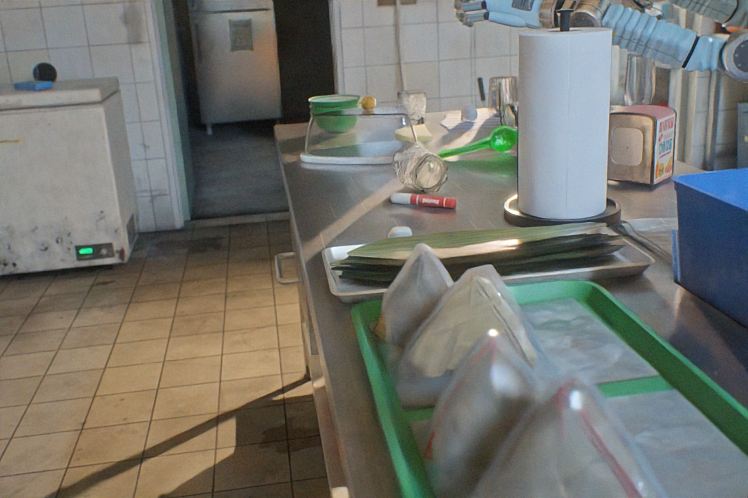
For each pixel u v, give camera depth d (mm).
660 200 1328
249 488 1982
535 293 938
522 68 1187
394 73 4187
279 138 2113
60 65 3934
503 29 4203
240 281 3425
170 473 2065
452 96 4268
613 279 997
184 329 2962
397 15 4055
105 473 2083
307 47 7739
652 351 780
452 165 1676
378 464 640
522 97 1200
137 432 2272
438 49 4183
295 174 1682
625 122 1404
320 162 1769
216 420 2310
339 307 962
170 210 4226
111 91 3653
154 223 4234
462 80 4251
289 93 7843
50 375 2658
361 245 1129
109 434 2270
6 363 2768
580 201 1195
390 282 1031
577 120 1157
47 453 2193
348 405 734
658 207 1289
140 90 4024
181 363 2686
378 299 922
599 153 1187
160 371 2638
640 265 988
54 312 3205
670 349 757
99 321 3086
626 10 1437
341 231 1265
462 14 1582
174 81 4319
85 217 3534
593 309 905
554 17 1480
